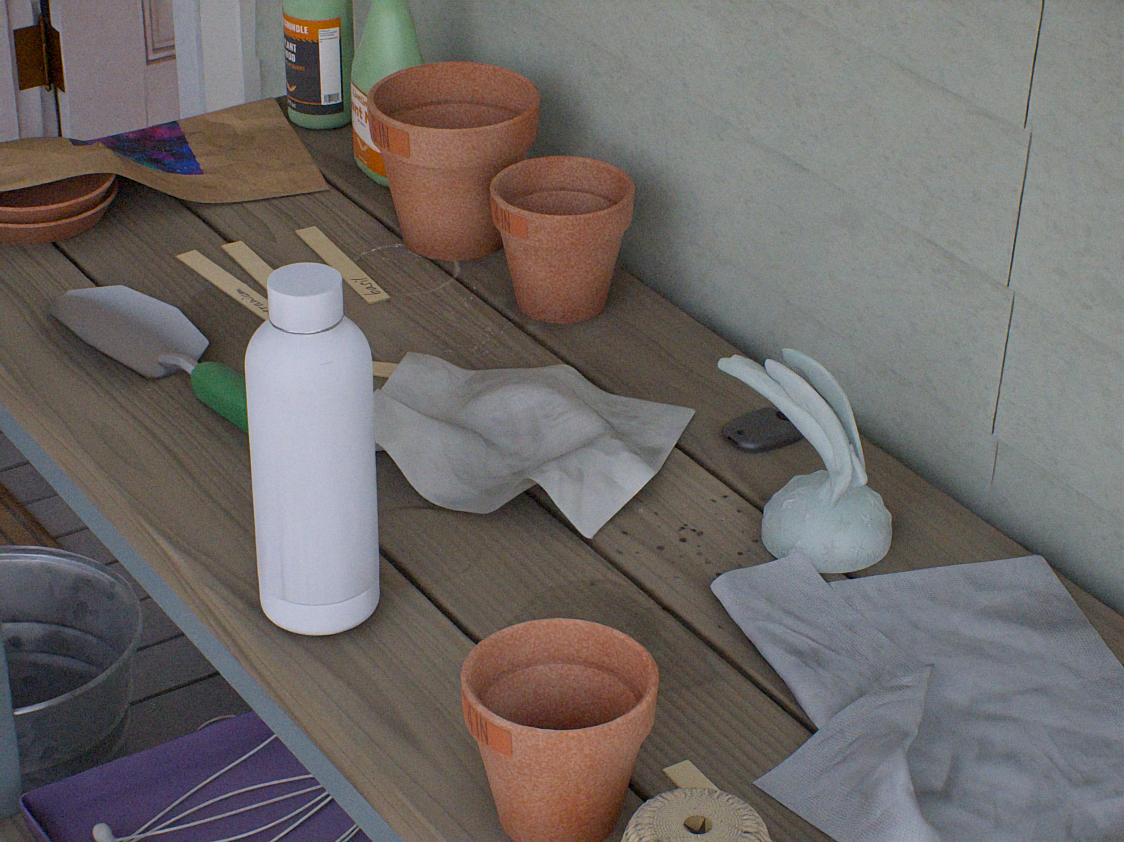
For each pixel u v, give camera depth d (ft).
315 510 4.817
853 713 4.713
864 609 5.076
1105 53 4.817
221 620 5.099
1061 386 5.189
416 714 4.785
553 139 6.589
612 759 4.308
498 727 4.280
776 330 6.001
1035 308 5.203
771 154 5.829
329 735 4.785
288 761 7.694
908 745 4.566
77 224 6.396
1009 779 4.629
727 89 5.878
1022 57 5.008
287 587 4.917
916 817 4.427
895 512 5.386
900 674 4.889
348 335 4.732
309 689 4.848
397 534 5.301
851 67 5.488
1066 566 5.331
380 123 6.161
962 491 5.561
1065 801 4.577
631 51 6.168
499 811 4.477
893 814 4.441
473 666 4.419
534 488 5.456
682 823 4.163
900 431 5.695
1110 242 4.949
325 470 4.777
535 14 6.528
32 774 7.894
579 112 6.459
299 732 5.150
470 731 4.370
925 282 5.475
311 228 6.468
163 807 7.506
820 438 5.154
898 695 4.728
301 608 4.933
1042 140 5.045
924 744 4.713
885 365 5.688
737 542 5.285
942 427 5.569
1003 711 4.800
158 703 9.138
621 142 6.330
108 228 6.477
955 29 5.153
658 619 5.051
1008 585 5.153
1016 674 4.899
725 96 5.891
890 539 5.255
